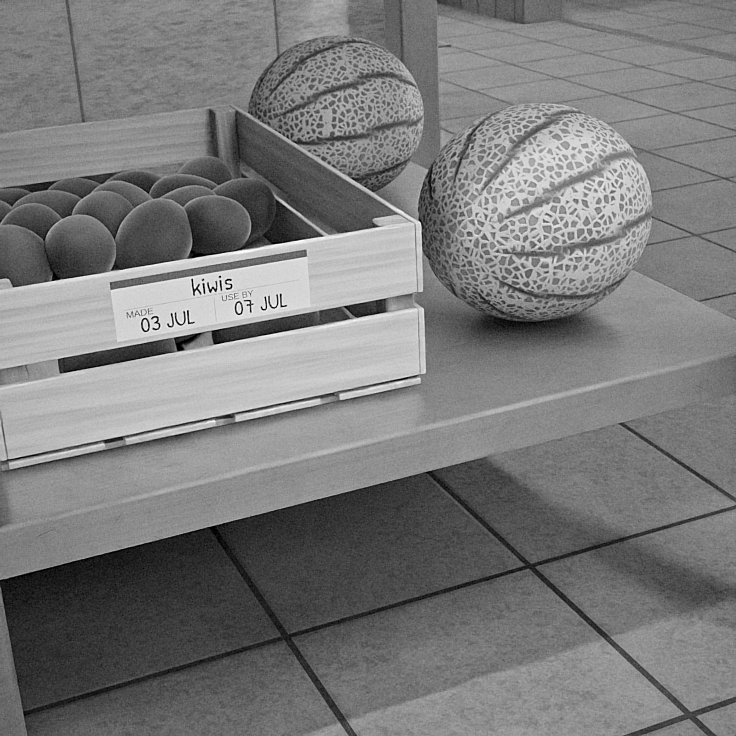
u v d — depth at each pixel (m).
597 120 0.837
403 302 0.768
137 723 0.860
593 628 0.932
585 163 0.799
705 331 0.850
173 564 1.039
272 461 0.712
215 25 1.267
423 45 1.268
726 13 3.363
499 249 0.800
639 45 3.016
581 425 0.788
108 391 0.714
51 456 0.715
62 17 1.207
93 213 0.930
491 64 2.898
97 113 1.250
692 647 0.906
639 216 0.822
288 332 0.744
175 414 0.734
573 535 1.049
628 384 0.791
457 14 3.584
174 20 1.249
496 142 0.809
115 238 0.920
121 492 0.688
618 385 0.788
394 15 1.260
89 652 0.935
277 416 0.764
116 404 0.719
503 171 0.797
